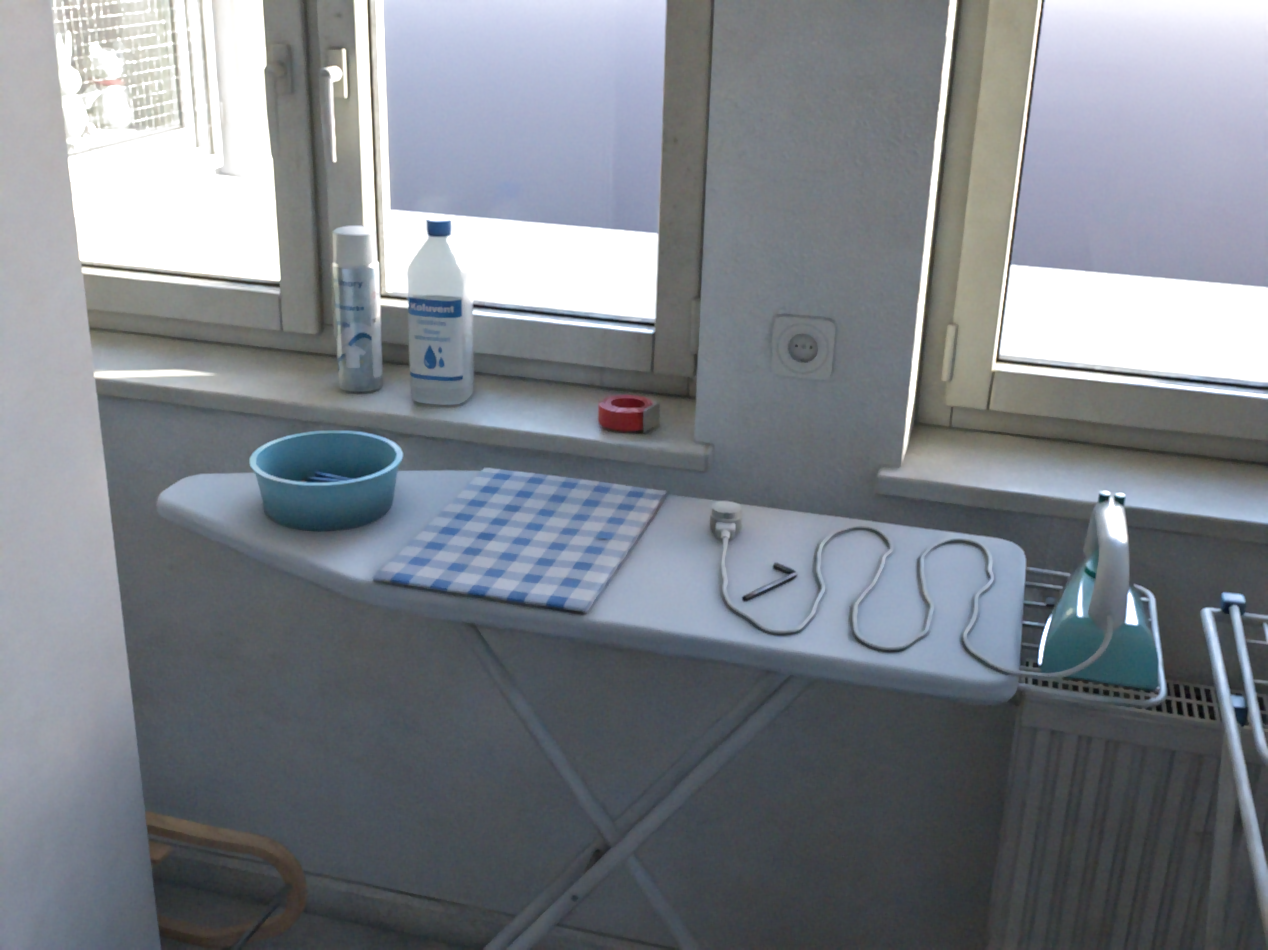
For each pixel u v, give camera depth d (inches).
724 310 74.21
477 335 85.12
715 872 86.82
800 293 72.83
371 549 66.32
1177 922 73.57
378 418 80.10
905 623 61.08
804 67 68.88
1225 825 54.11
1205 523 69.90
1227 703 54.23
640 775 85.79
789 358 73.74
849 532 69.71
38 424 50.60
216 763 94.34
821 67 68.67
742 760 83.52
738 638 59.40
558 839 89.09
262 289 88.45
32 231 49.02
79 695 54.97
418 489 73.09
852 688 79.96
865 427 74.42
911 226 70.19
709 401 76.21
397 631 86.78
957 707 78.66
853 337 72.91
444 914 92.98
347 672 88.87
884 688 57.84
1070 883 74.42
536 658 84.82
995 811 80.30
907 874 83.28
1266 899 43.55
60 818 54.78
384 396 82.55
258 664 90.50
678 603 62.18
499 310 85.63
